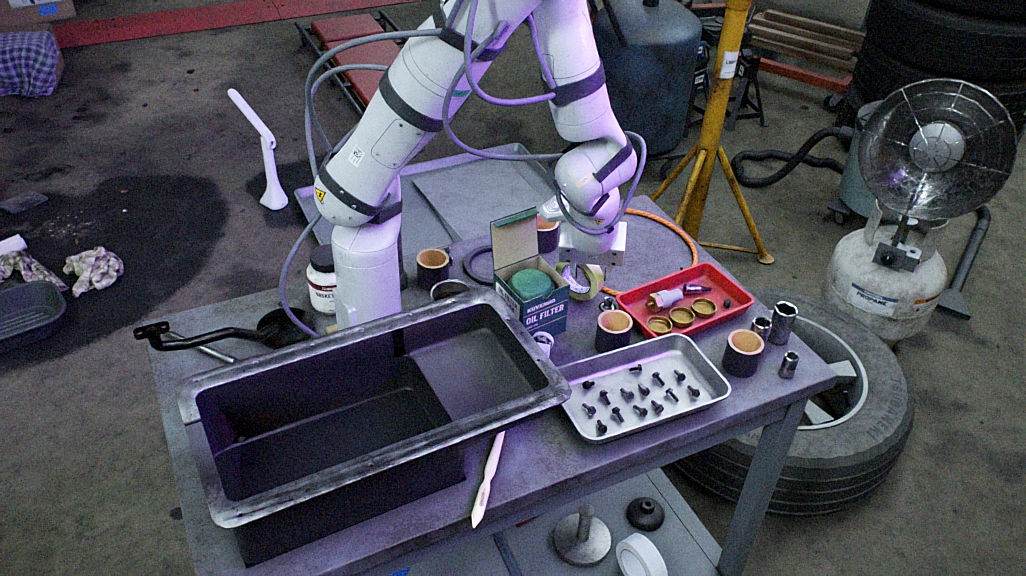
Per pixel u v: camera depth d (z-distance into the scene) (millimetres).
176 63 3826
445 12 883
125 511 1987
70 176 3076
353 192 1062
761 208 3092
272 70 3812
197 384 1058
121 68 3763
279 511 965
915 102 2137
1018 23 2869
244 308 1359
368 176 1041
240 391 1085
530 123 3525
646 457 1182
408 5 4473
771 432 1394
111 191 3012
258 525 963
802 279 2773
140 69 3764
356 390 1187
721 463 1970
